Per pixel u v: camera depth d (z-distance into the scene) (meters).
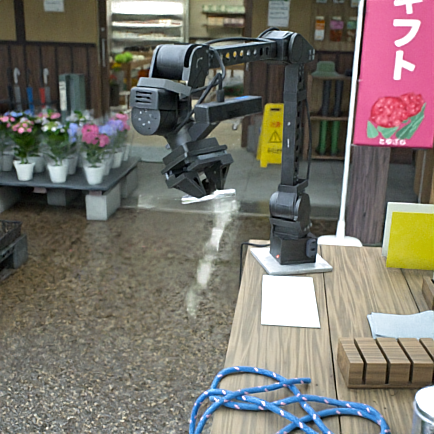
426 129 3.679
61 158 4.610
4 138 4.993
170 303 3.345
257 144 6.783
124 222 4.620
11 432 2.299
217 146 1.060
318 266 1.592
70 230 4.425
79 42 6.977
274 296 1.436
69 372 2.686
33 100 7.132
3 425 2.336
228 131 8.315
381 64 3.603
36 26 6.989
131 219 4.690
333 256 1.693
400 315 1.335
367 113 3.695
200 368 2.738
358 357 1.093
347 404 1.027
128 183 5.233
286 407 1.036
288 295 1.443
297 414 1.018
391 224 1.566
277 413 0.997
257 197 5.331
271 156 6.390
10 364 2.738
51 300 3.350
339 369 1.151
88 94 7.141
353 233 4.245
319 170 6.315
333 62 6.722
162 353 2.852
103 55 7.111
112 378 2.649
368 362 1.078
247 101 0.985
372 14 3.530
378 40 3.567
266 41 1.298
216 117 0.941
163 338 2.983
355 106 6.457
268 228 4.560
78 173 4.920
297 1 6.584
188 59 1.023
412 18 3.511
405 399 1.066
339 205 5.156
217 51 1.123
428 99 3.628
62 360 2.777
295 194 1.524
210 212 4.899
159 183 5.701
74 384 2.601
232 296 3.445
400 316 1.331
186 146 1.015
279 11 6.627
